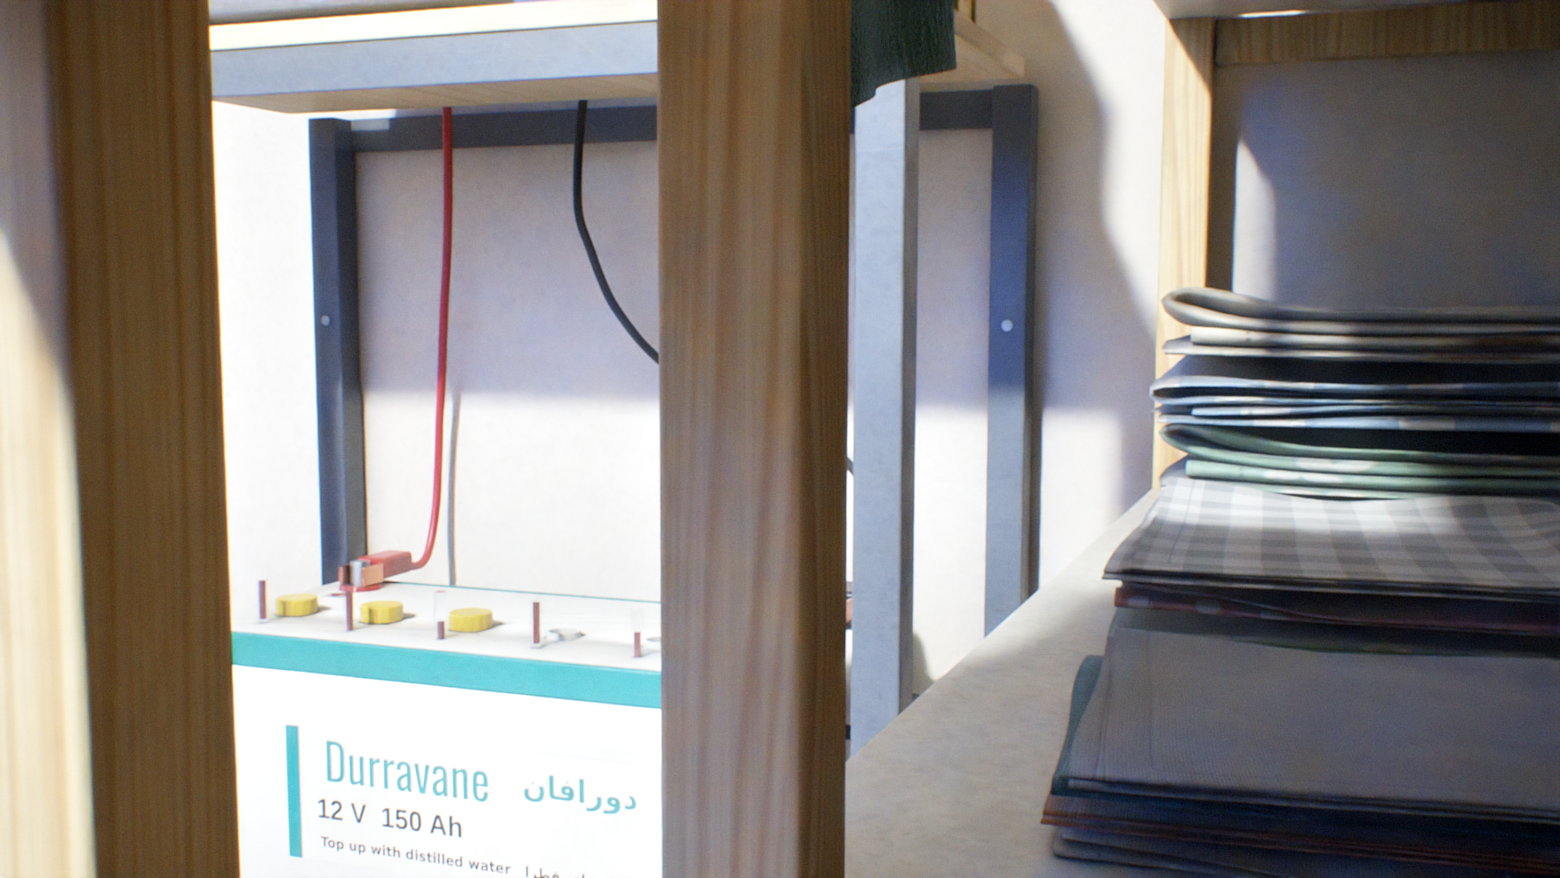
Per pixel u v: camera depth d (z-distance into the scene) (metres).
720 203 0.330
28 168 0.288
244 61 1.029
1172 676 0.487
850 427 1.302
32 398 0.293
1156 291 1.203
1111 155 1.204
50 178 0.286
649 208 1.347
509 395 1.415
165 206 0.311
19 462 0.296
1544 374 0.992
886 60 0.736
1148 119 1.192
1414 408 0.803
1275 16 1.110
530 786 1.074
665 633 0.345
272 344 1.502
